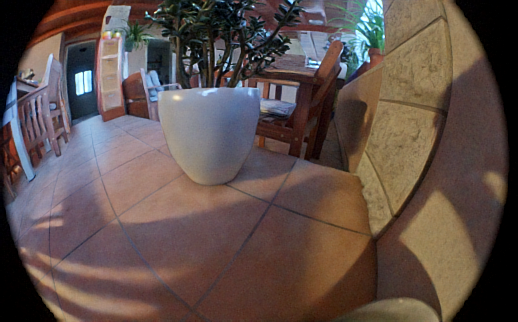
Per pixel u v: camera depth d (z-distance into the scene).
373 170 0.414
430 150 0.133
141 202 0.327
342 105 2.231
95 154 0.524
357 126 0.997
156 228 0.269
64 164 0.367
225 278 0.201
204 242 0.264
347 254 0.237
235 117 0.304
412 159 0.184
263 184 0.461
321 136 1.163
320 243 0.273
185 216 0.318
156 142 0.705
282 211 0.363
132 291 0.122
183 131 0.286
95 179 0.355
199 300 0.154
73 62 1.502
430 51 0.075
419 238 0.109
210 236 0.280
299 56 3.738
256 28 0.342
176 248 0.238
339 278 0.190
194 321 0.116
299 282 0.196
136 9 1.199
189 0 0.141
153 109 1.418
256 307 0.155
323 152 1.430
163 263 0.200
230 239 0.280
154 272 0.176
